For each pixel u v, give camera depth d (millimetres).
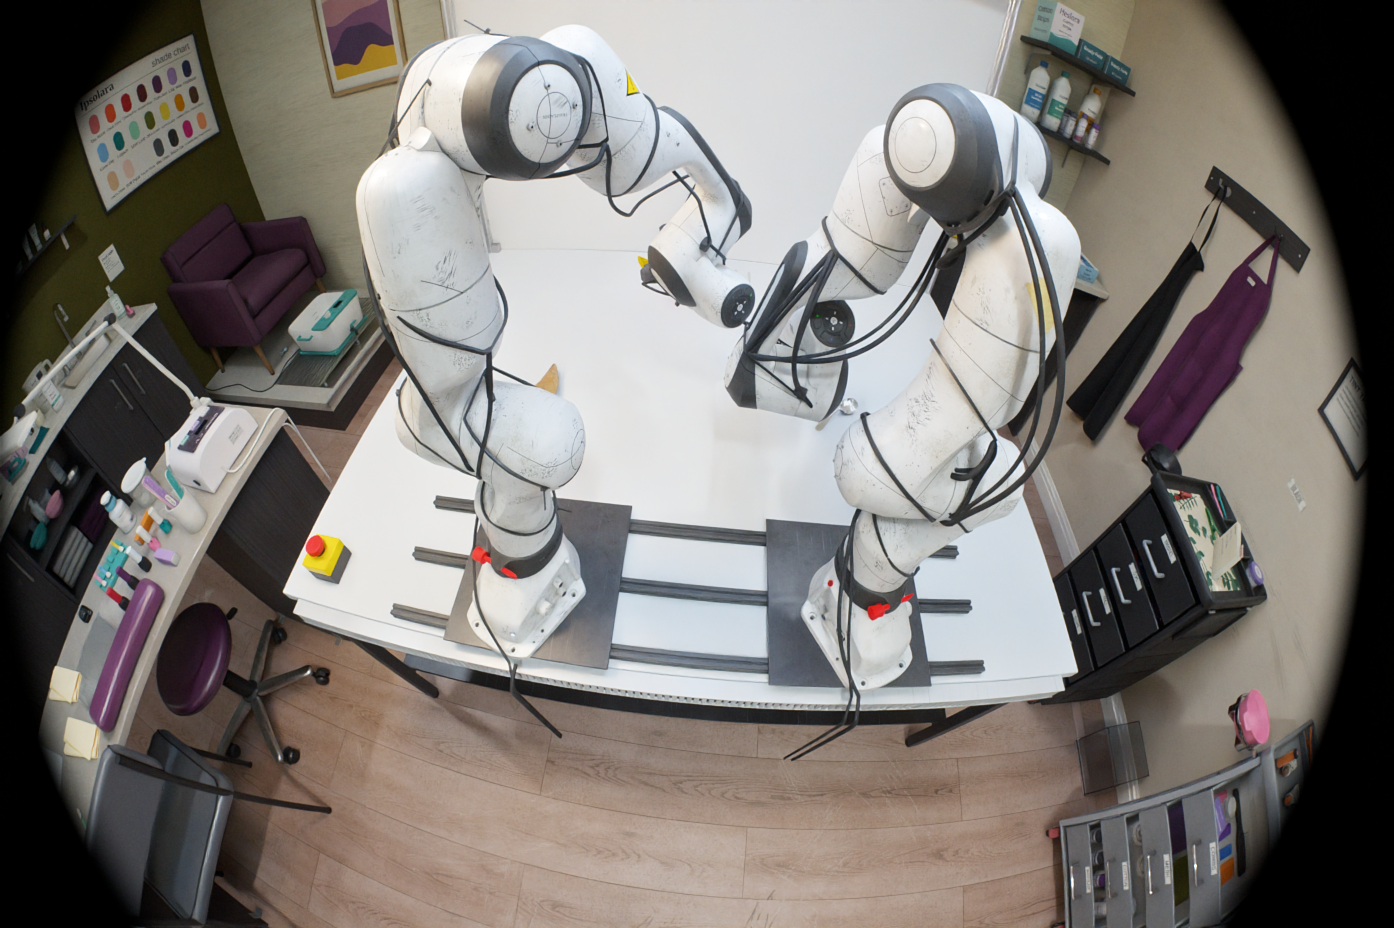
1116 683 1096
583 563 795
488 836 1093
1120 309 1403
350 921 858
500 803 1156
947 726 1078
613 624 732
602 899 1018
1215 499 850
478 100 250
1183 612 767
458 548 826
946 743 1283
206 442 814
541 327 1246
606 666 689
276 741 1071
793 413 677
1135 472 1322
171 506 724
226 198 1817
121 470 1166
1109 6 973
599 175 435
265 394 1901
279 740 1143
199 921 467
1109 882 696
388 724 1251
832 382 640
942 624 766
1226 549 696
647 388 1106
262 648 1227
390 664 1068
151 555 723
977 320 356
